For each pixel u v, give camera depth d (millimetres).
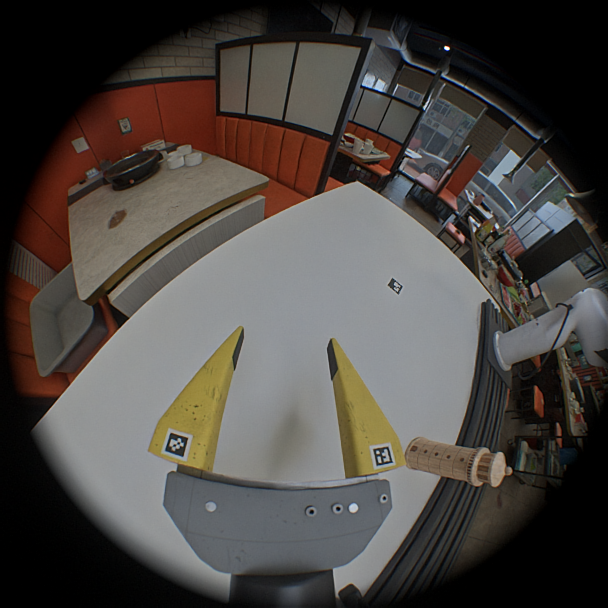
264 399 247
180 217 512
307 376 277
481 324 441
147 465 145
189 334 260
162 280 536
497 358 336
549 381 1050
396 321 363
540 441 943
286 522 54
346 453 109
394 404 283
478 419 255
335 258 402
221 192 613
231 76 664
